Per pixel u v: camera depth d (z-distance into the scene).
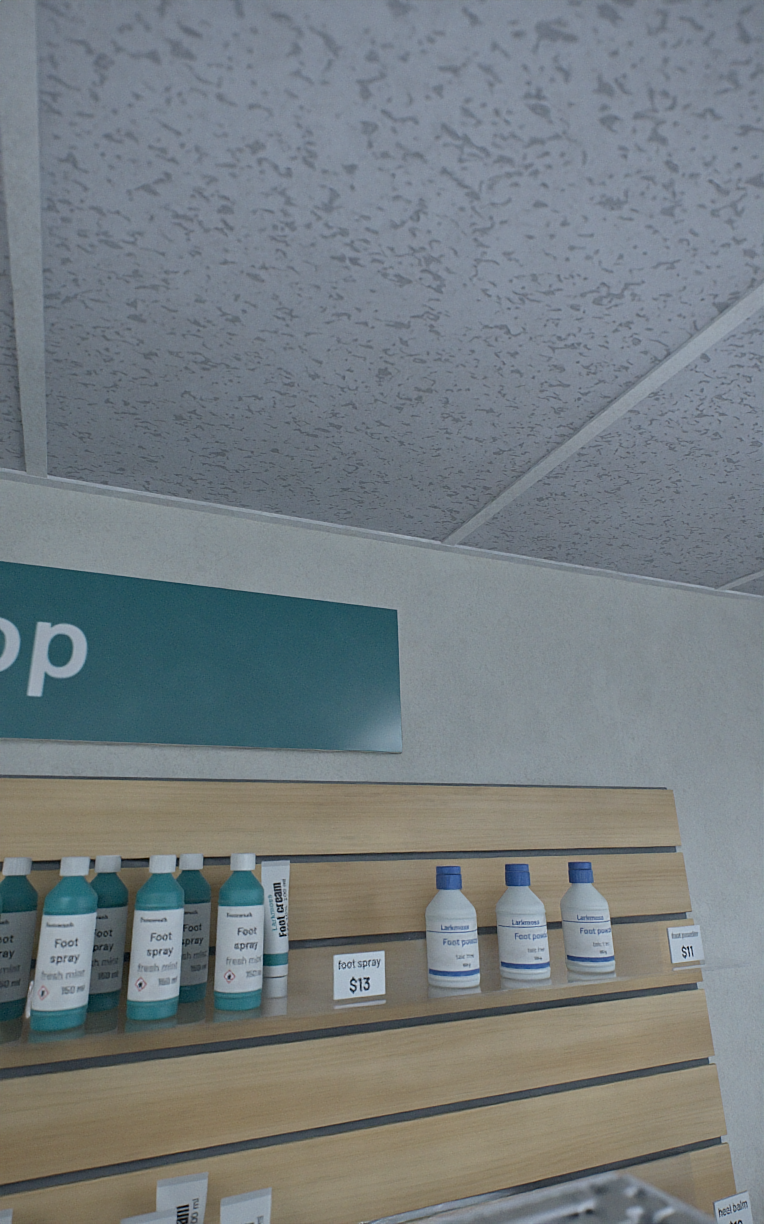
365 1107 0.826
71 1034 0.735
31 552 0.889
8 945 0.681
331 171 0.507
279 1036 0.825
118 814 0.817
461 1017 0.918
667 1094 0.986
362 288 0.614
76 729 0.833
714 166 0.509
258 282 0.605
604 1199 0.350
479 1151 0.861
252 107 0.462
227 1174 0.751
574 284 0.614
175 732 0.877
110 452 0.856
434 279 0.606
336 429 0.819
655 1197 0.350
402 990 0.884
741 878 1.186
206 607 0.943
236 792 0.878
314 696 0.966
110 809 0.815
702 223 0.556
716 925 1.135
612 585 1.278
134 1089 0.742
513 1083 0.904
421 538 1.112
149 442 0.837
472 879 0.969
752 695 1.336
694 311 0.648
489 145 0.491
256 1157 0.767
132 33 0.419
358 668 1.006
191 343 0.676
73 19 0.412
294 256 0.579
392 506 1.006
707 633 1.339
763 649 1.389
